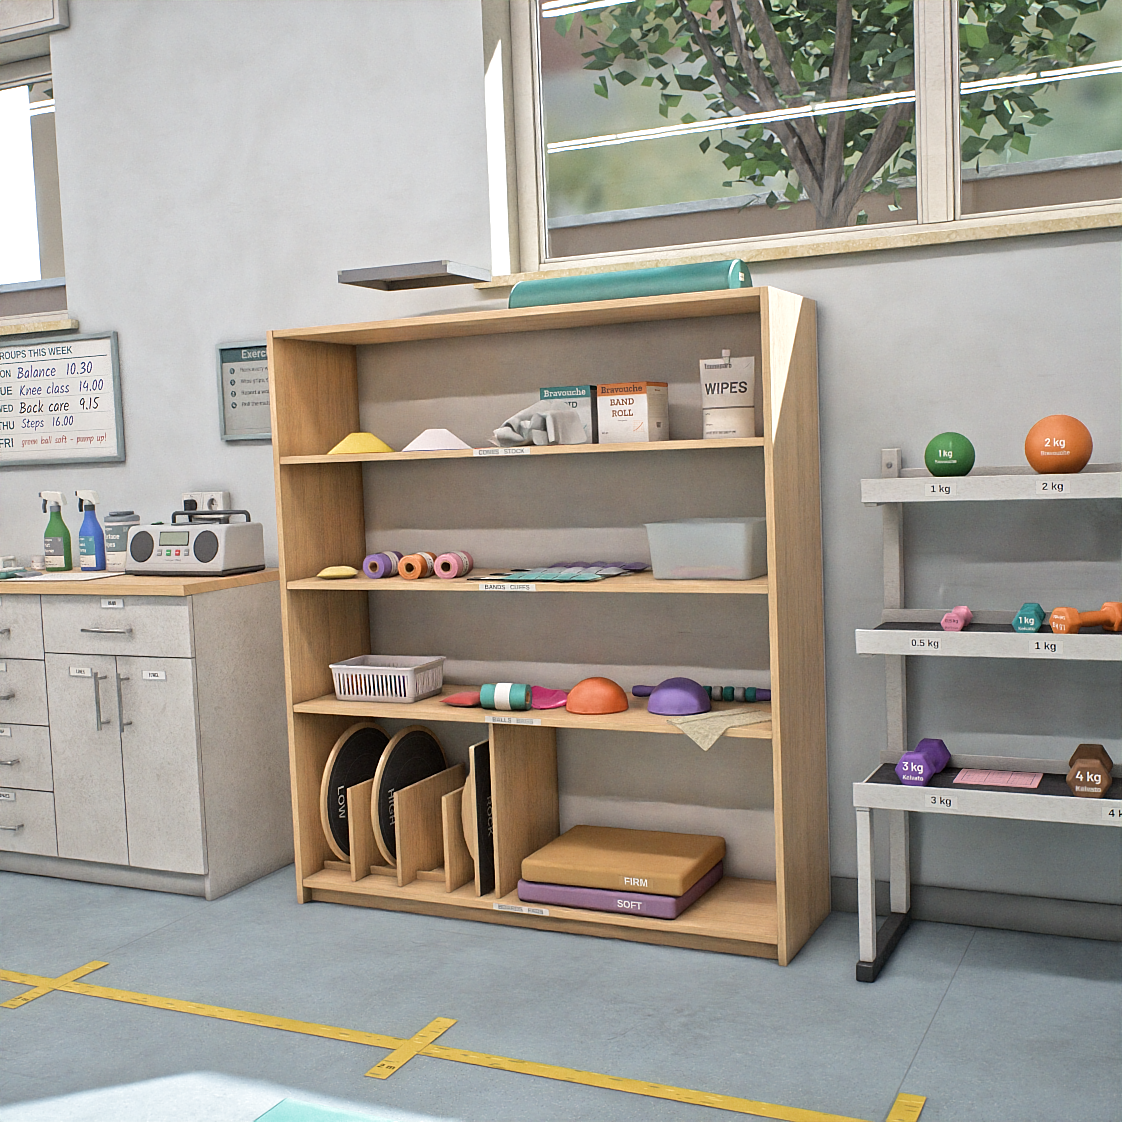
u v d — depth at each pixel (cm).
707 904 349.4
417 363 399.3
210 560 401.2
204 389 437.0
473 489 394.9
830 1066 271.9
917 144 354.3
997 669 339.5
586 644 383.8
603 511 378.1
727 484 362.1
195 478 441.7
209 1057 287.2
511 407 387.4
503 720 351.7
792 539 329.3
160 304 441.6
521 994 314.1
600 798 386.1
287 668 379.2
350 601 405.0
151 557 412.8
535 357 382.9
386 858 376.1
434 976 327.0
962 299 335.5
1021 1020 289.7
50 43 451.8
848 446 350.6
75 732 403.7
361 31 401.1
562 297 345.9
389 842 376.2
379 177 402.8
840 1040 283.5
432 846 387.2
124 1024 305.9
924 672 347.3
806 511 340.4
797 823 332.7
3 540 480.4
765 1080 267.1
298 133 413.5
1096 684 329.9
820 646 352.0
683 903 342.5
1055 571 331.7
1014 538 335.1
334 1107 262.9
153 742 391.2
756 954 331.6
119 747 396.9
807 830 340.7
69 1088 275.4
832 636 356.6
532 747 376.8
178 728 386.8
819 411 353.0
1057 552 331.1
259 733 409.6
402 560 369.4
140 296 444.9
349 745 388.0
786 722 324.5
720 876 366.4
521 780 370.8
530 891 355.0
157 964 342.0
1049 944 332.0
